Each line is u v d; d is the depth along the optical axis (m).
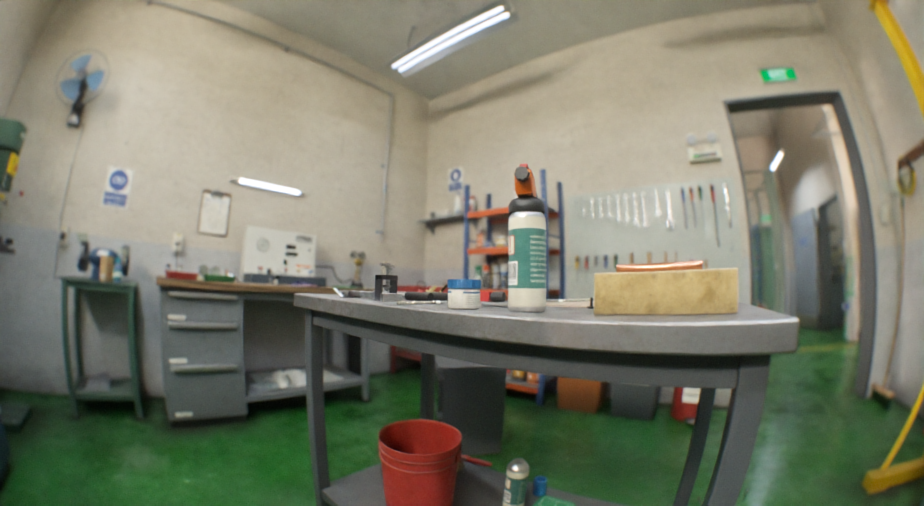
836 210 2.731
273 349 2.323
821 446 0.623
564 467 1.286
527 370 0.472
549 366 0.449
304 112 2.624
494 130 3.217
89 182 1.301
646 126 2.183
